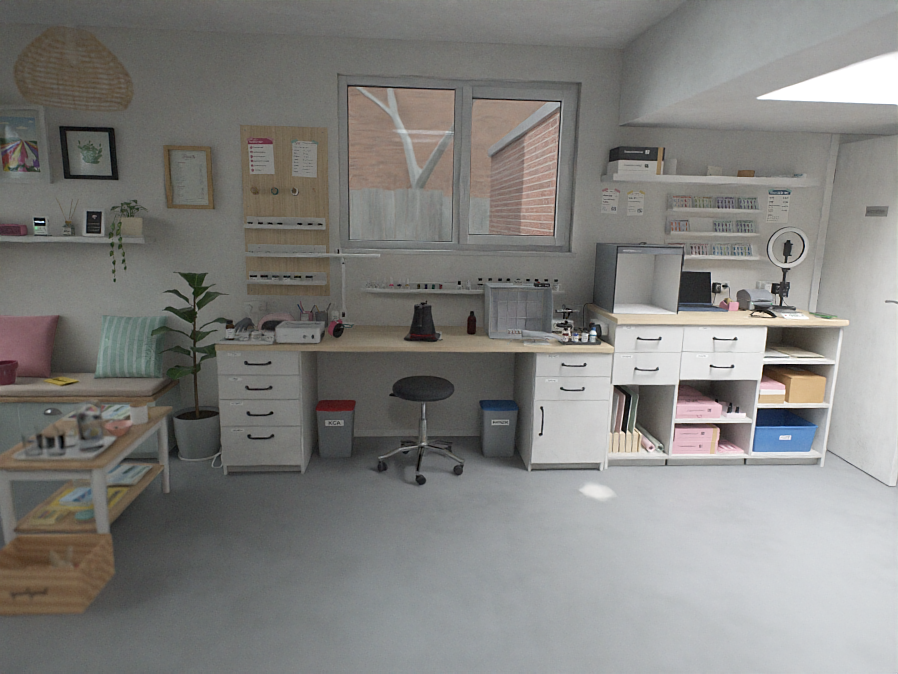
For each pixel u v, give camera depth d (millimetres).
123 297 3848
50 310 3832
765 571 2637
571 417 3545
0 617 2236
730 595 2463
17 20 3464
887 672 2059
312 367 3808
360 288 3942
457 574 2566
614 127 3860
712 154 3936
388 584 2486
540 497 3286
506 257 3970
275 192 3779
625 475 3591
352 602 2366
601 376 3522
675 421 3660
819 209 4056
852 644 2192
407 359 4055
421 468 3627
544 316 3803
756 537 2919
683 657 2108
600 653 2119
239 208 3794
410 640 2163
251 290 3882
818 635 2236
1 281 3778
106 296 3840
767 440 3767
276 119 3709
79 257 3783
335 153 3771
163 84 3627
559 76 3777
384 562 2642
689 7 2896
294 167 3757
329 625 2232
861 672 2056
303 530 2893
